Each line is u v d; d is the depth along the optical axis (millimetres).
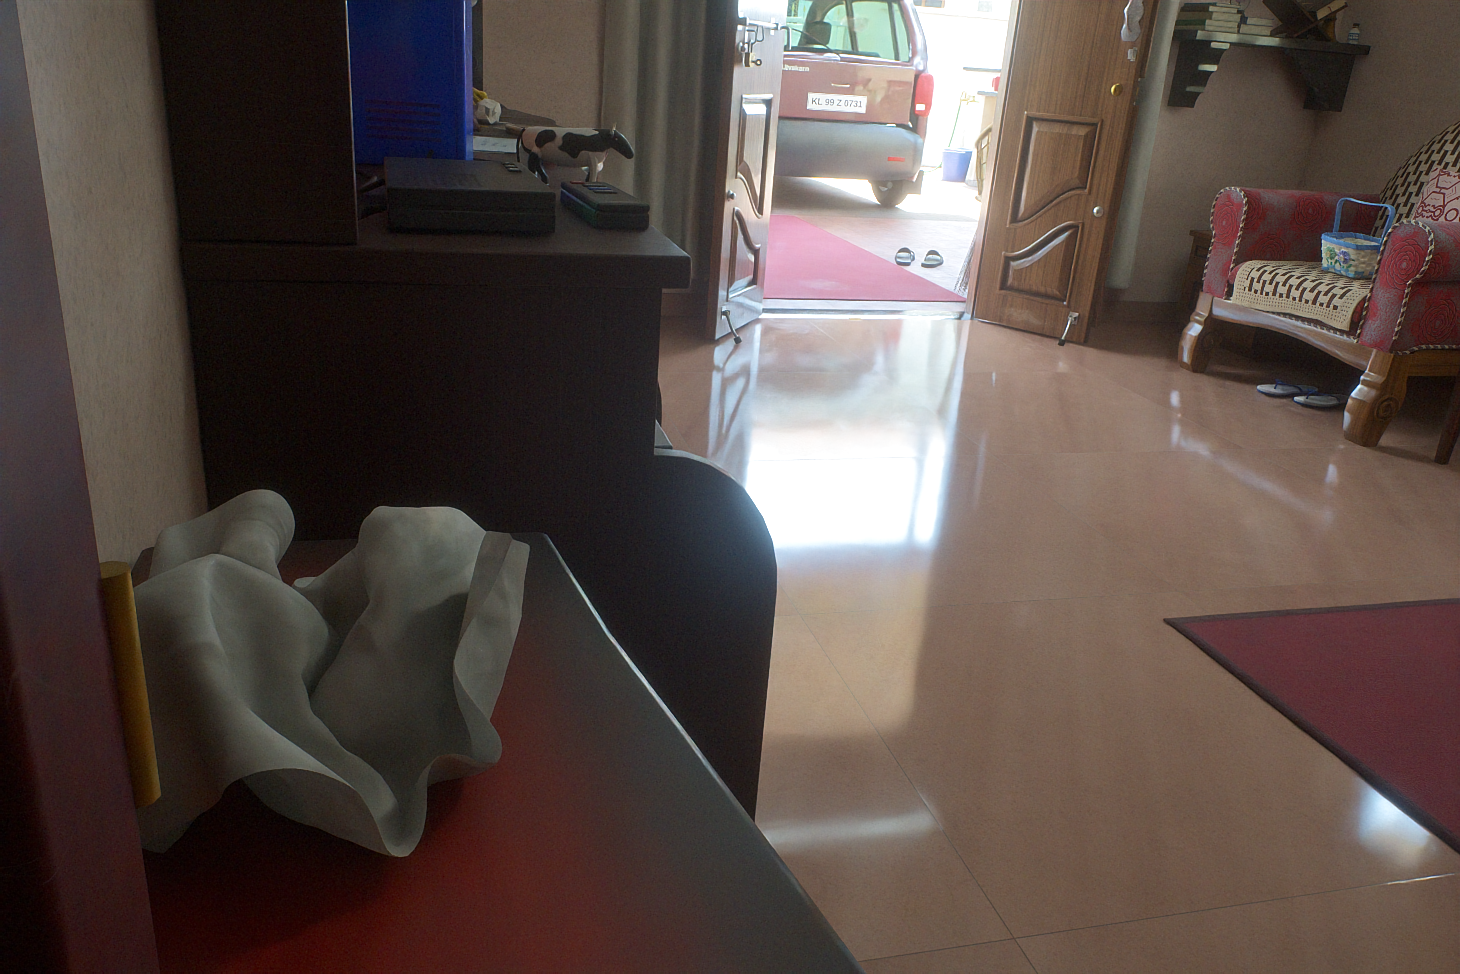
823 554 2257
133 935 212
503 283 797
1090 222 4083
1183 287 4499
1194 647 1992
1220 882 1402
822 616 2003
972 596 2123
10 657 155
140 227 640
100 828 193
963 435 3069
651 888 383
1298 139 4629
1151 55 4209
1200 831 1497
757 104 3816
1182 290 4506
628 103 3754
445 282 786
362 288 781
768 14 3719
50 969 173
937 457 2877
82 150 534
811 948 362
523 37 3737
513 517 873
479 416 836
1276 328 3577
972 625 2011
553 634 543
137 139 639
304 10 709
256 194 742
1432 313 3123
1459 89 3980
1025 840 1453
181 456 730
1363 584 2307
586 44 3796
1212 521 2586
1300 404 3615
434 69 1204
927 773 1577
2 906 166
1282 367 4123
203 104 715
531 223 854
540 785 432
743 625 964
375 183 986
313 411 804
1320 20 4226
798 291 4809
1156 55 4188
